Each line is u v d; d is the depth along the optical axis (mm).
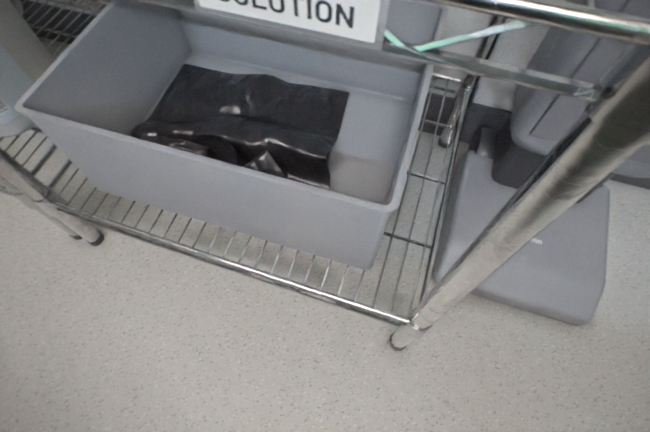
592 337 607
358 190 547
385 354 597
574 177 172
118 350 600
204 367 588
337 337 609
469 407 561
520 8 122
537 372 583
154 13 564
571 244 601
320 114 609
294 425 551
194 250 509
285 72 657
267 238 502
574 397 567
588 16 118
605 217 617
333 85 644
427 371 585
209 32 634
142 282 652
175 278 656
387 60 574
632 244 683
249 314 627
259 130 537
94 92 497
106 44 494
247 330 615
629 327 614
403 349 600
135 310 630
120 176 478
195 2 163
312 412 559
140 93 584
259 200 412
